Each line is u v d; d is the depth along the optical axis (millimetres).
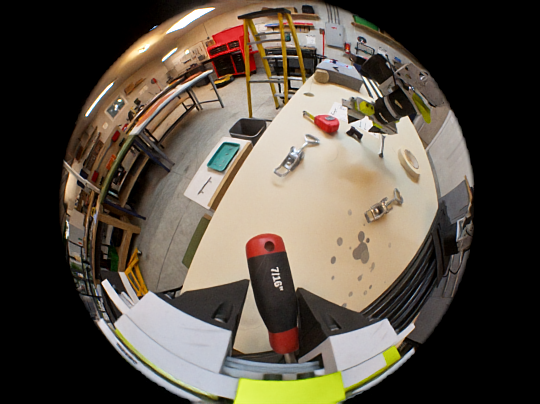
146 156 1132
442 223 118
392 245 204
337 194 269
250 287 231
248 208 288
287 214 271
